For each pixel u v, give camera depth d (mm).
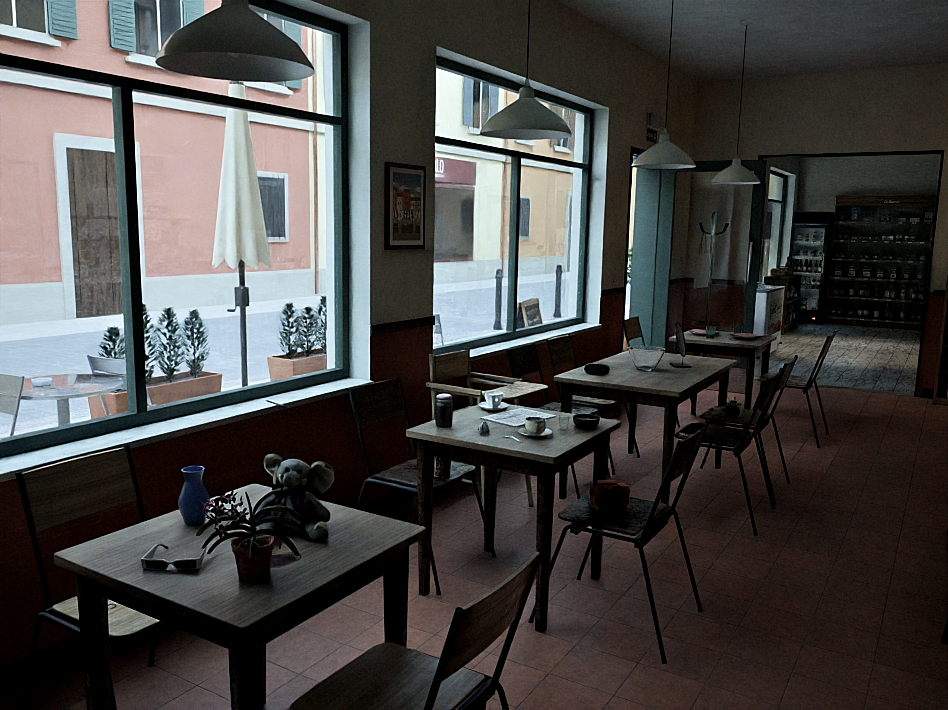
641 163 4690
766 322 9944
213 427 3379
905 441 6250
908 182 13531
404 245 4375
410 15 4247
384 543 2164
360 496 3703
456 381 5024
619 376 4673
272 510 1905
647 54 7305
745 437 4284
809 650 3100
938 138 7583
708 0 5600
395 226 4288
